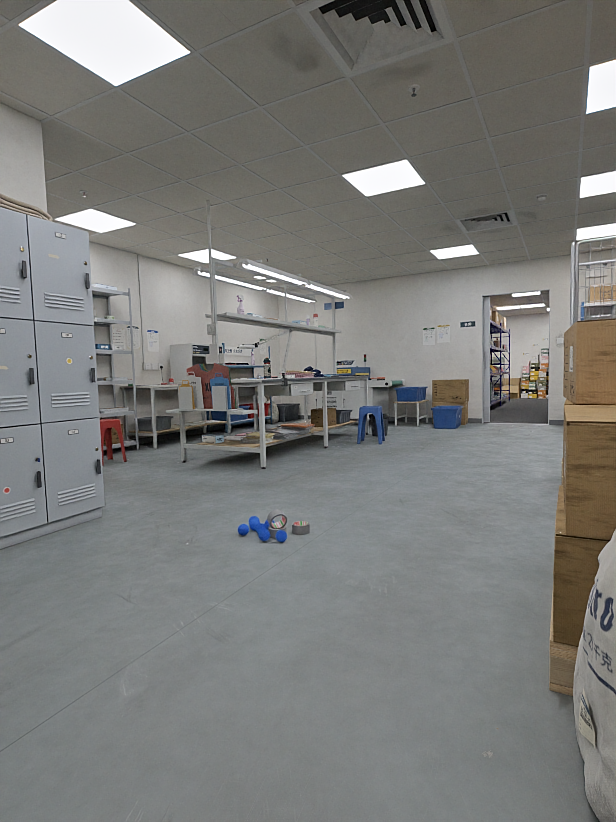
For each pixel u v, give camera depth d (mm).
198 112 3063
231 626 1692
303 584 2016
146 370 6646
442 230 5771
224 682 1382
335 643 1567
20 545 2597
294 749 1127
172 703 1299
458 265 7708
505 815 946
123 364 6300
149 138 3377
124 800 1003
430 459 4811
